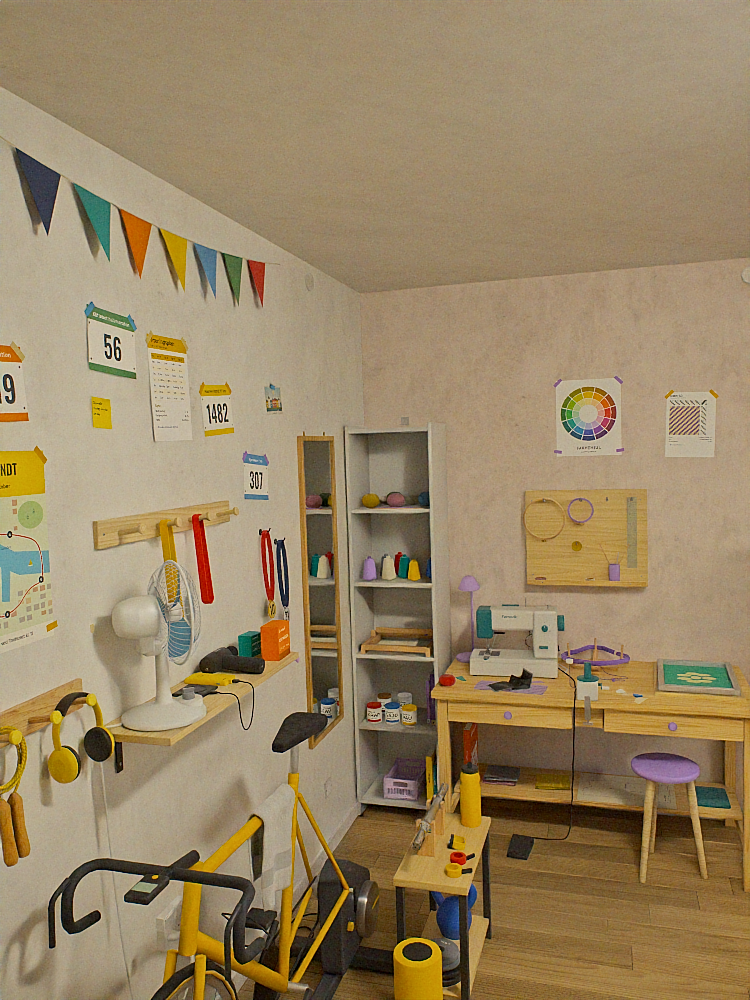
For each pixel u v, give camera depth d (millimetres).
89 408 1944
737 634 3641
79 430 1907
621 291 3678
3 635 1661
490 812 3870
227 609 2624
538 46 1577
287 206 2561
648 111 1908
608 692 3318
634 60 1648
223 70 1634
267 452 2942
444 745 3440
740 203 2690
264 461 2913
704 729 3119
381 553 4087
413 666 4081
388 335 4014
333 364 3649
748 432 3566
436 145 2081
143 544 2161
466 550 3979
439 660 3750
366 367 4060
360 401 4033
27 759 1726
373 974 2709
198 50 1550
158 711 1972
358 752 3862
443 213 2694
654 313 3643
